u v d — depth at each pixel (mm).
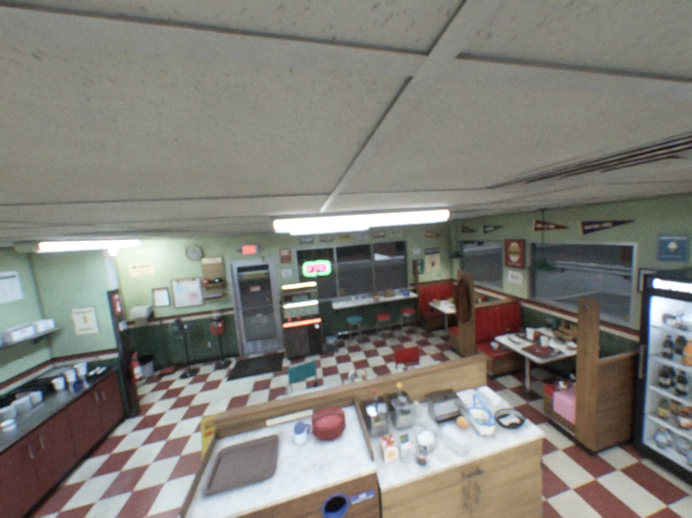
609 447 2447
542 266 3080
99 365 3254
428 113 277
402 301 5766
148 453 2804
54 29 137
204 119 255
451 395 1959
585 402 2363
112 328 3253
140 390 4055
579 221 3149
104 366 3181
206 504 1296
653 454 2241
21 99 203
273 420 1796
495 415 1889
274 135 308
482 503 1672
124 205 711
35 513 2255
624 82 237
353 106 252
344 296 5486
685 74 240
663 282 2071
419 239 5728
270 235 4911
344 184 623
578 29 171
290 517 1322
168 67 178
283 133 304
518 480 1735
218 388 3941
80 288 3129
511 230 4179
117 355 3294
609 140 432
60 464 2467
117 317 3268
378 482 1501
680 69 230
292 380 2962
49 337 3099
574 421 2502
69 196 553
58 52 158
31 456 2199
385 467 1572
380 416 1794
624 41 187
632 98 279
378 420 1794
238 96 219
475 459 1602
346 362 4435
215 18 140
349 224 1463
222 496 1330
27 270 2944
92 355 3225
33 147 293
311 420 1663
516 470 1722
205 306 4739
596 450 2403
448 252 5951
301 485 1355
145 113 236
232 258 4778
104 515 2188
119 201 640
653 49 199
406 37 164
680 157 646
